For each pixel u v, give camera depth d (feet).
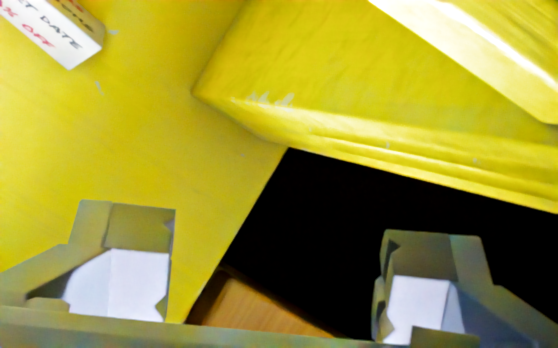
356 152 1.923
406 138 1.521
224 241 2.536
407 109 1.468
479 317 0.625
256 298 2.631
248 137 2.523
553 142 1.123
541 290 5.581
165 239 0.658
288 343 0.532
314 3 2.051
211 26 2.485
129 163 2.483
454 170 1.585
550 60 1.006
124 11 2.450
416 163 1.702
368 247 5.734
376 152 1.841
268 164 2.537
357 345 0.536
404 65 1.551
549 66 1.007
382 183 5.714
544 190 1.359
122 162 2.480
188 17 2.475
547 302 5.486
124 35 2.455
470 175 1.540
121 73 2.461
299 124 2.019
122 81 2.463
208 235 2.529
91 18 2.404
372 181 5.704
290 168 5.624
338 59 1.790
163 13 2.465
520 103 1.124
